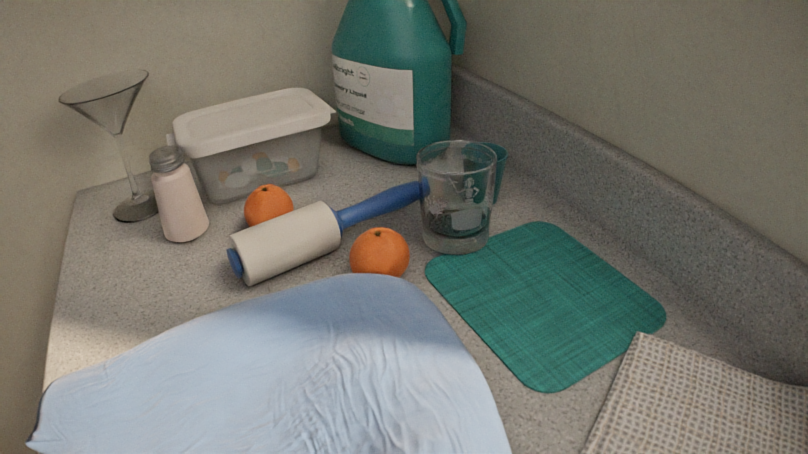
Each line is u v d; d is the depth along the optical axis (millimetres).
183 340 367
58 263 727
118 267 525
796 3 278
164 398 343
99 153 676
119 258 539
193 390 347
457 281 486
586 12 486
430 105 641
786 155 327
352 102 689
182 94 691
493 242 536
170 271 517
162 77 664
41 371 806
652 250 472
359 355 351
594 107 522
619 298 453
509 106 634
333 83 789
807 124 302
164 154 509
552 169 590
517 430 347
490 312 448
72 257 542
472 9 677
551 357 400
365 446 294
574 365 391
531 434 343
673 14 388
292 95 678
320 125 612
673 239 442
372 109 665
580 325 428
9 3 510
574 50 522
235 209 617
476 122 721
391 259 464
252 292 485
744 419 318
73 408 329
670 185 435
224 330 371
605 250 518
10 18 520
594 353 400
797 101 305
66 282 502
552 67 565
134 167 713
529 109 600
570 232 549
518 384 382
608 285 469
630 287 465
